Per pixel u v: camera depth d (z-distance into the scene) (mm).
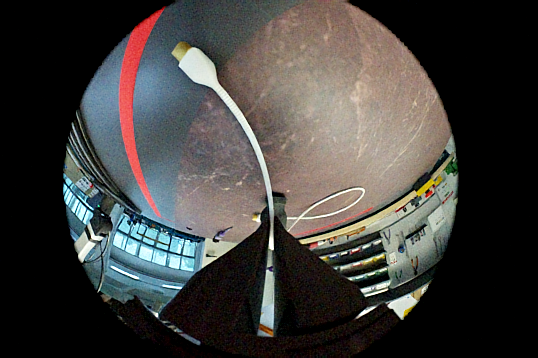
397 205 310
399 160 56
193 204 138
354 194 118
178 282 2204
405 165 60
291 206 137
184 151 62
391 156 56
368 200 147
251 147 63
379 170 75
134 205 230
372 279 377
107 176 69
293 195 112
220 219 191
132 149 52
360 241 738
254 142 53
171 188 108
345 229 575
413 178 84
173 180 94
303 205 136
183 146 62
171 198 133
